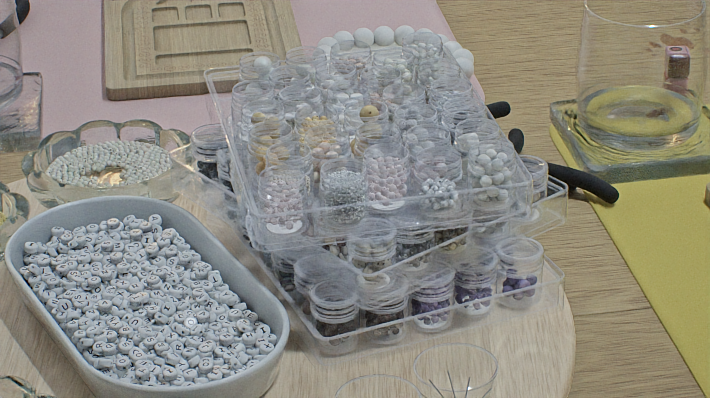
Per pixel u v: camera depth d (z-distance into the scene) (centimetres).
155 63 125.1
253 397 83.6
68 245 94.2
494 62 126.6
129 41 129.3
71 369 87.0
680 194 108.6
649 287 99.2
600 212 106.9
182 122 118.9
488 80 124.0
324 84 94.5
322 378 85.9
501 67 125.9
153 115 120.0
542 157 113.6
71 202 96.6
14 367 87.3
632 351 93.8
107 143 106.7
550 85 123.0
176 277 90.7
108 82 122.4
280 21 131.2
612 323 96.2
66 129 118.4
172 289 89.4
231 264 91.1
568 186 108.8
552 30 131.4
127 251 93.7
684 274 100.4
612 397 90.2
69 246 94.1
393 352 87.7
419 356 87.4
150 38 128.9
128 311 88.6
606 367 92.6
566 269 101.3
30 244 93.6
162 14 133.6
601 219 106.1
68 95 123.1
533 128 117.2
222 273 91.8
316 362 87.1
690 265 101.2
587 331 95.6
